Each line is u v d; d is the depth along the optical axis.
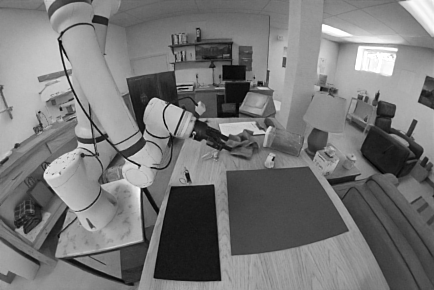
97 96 0.243
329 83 3.732
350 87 3.009
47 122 0.958
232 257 0.318
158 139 0.458
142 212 0.513
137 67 2.670
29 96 0.680
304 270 0.264
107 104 0.264
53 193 0.865
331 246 0.302
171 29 2.286
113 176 1.228
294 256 0.302
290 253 0.312
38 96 0.793
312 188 0.505
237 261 0.308
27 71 0.588
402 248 0.178
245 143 0.772
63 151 1.209
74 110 1.223
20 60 0.470
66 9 0.116
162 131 0.448
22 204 0.502
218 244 0.351
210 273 0.279
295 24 0.690
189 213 0.436
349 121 3.220
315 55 0.745
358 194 0.412
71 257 0.282
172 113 0.430
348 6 1.016
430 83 0.851
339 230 0.336
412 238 0.172
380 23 1.003
